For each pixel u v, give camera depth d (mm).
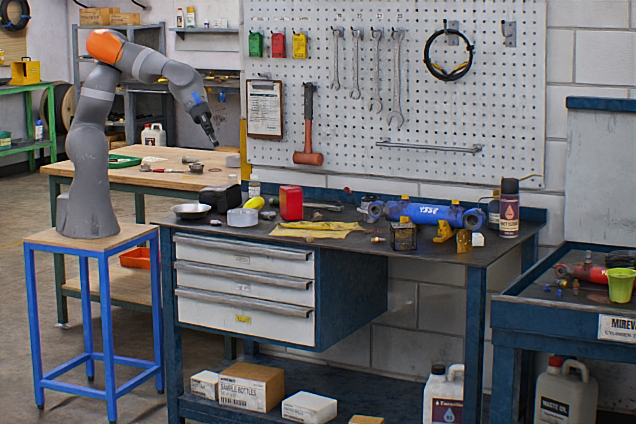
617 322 2869
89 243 4219
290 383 4164
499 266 3937
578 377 3435
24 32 9851
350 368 4345
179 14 9494
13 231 7624
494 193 3718
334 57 4131
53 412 4385
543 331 2995
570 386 3385
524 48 3757
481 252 3406
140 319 5619
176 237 3886
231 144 9509
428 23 3946
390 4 4020
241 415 3892
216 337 5317
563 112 3732
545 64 3727
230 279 3819
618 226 3590
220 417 3944
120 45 4225
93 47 4239
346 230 3752
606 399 3762
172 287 3978
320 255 3613
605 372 3754
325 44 4192
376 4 4051
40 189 9132
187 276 3922
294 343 3711
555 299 3072
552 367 3489
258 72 4376
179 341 4032
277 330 3738
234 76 9373
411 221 3677
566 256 3532
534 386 3914
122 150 5824
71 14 10327
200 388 4045
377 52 4032
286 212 3909
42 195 8879
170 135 9754
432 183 4050
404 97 4039
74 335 5370
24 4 9724
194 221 3951
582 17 3648
